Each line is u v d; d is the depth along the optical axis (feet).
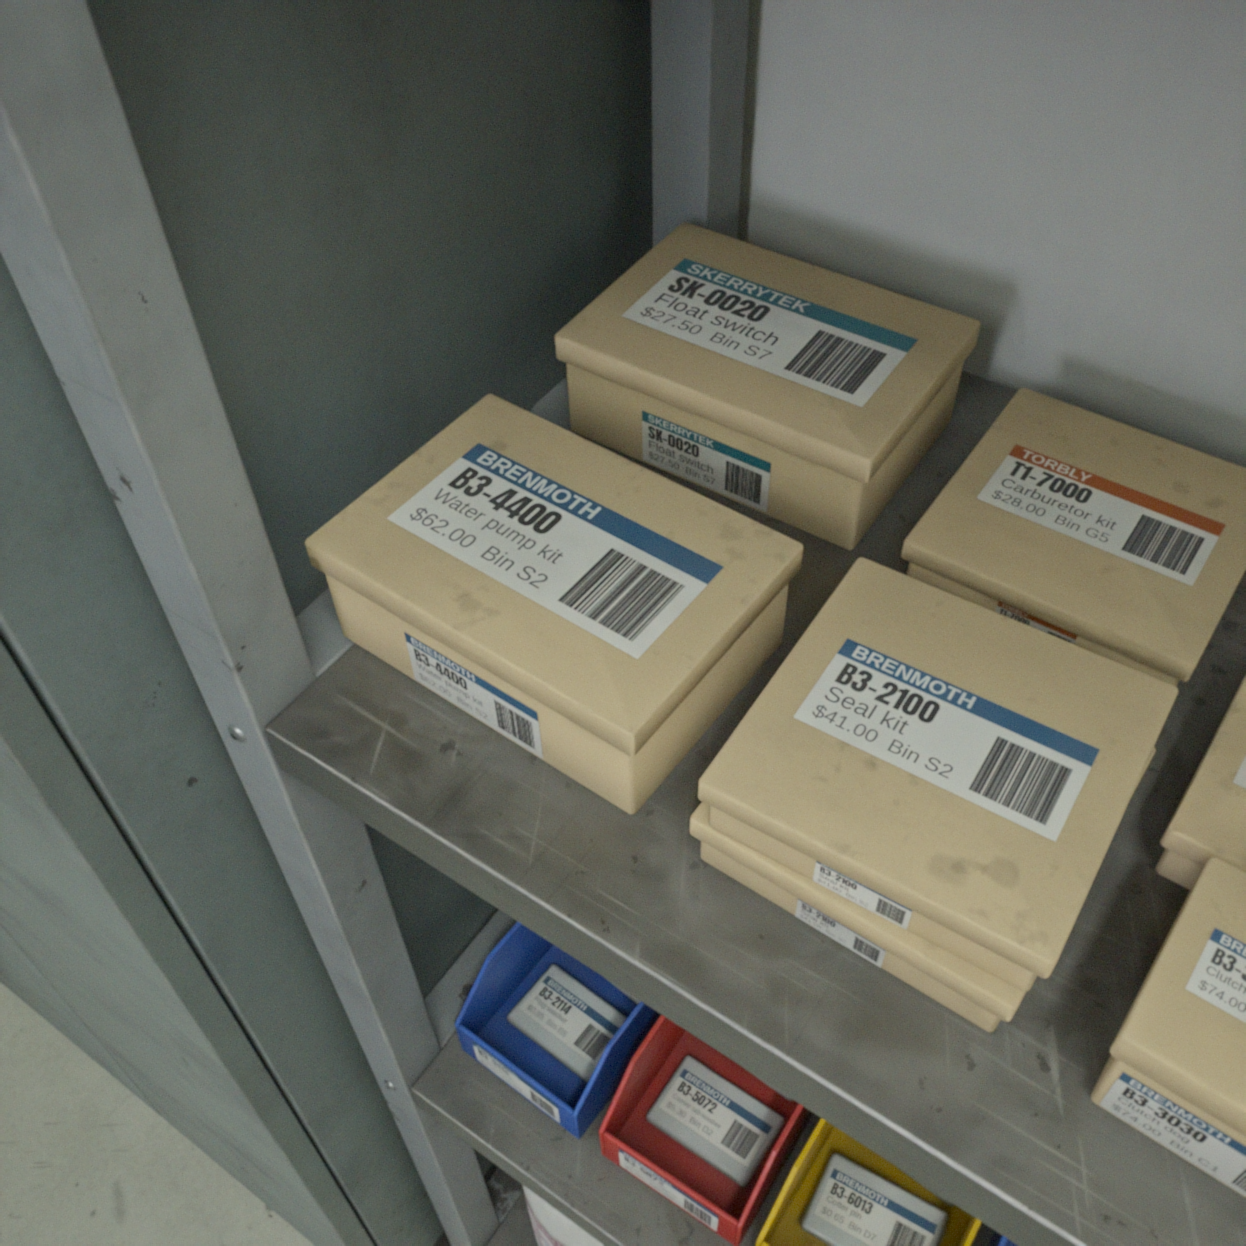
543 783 1.648
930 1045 1.408
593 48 1.994
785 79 2.086
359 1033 2.610
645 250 2.398
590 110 2.058
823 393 1.848
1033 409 1.963
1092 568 1.740
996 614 1.561
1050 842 1.349
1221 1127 1.240
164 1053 2.858
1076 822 1.365
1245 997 1.251
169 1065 2.964
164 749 1.850
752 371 1.885
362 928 2.218
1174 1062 1.211
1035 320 2.104
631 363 1.905
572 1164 2.602
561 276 2.195
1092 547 1.766
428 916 2.857
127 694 1.736
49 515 1.497
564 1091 2.691
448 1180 3.196
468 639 1.557
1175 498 1.826
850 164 2.118
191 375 1.348
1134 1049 1.229
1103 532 1.784
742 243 2.108
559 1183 2.578
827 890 1.428
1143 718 1.453
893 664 1.513
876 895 1.376
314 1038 2.644
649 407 1.954
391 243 1.794
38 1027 4.719
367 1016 2.463
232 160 1.499
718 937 1.499
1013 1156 1.328
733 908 1.524
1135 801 1.608
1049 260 2.019
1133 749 1.425
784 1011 1.438
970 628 1.548
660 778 1.629
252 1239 4.215
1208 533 1.777
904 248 2.162
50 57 1.069
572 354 1.960
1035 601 1.711
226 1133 3.227
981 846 1.348
